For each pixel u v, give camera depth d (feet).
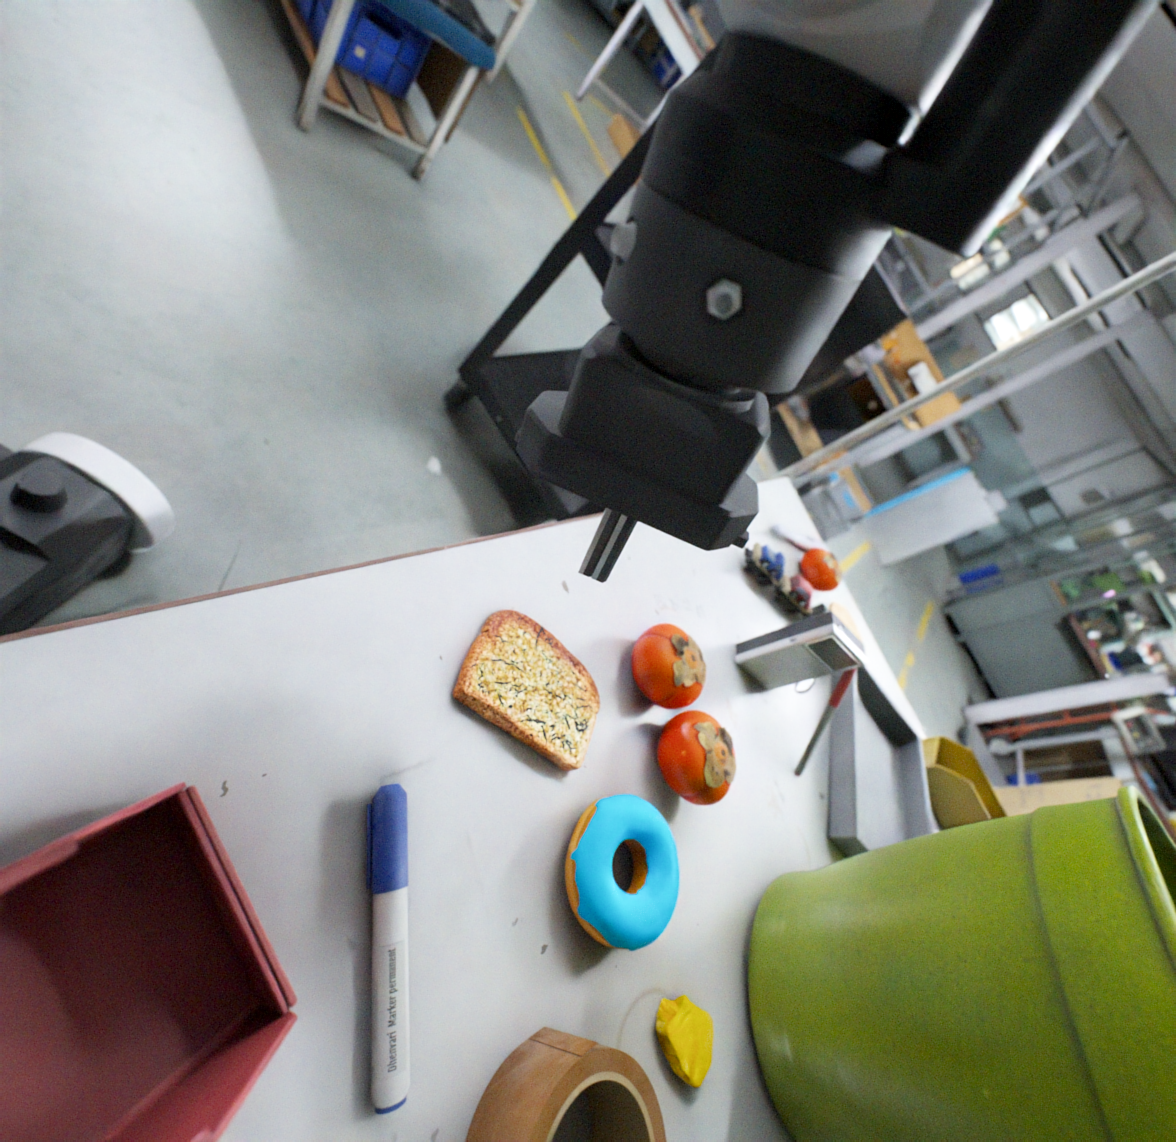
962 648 16.625
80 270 3.281
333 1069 0.767
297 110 5.304
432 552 1.258
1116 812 1.046
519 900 1.058
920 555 18.121
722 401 0.650
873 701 2.679
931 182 0.457
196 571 3.046
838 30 0.419
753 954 1.385
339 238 4.969
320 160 5.234
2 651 0.710
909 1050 1.006
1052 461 20.638
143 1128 0.586
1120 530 19.812
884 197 0.479
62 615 2.578
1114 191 11.635
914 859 1.250
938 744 2.904
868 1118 1.051
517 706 1.198
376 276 5.105
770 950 1.359
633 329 0.595
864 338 2.961
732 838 1.581
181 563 3.011
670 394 0.644
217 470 3.355
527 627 1.327
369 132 6.002
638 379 0.656
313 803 0.884
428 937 0.920
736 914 1.462
